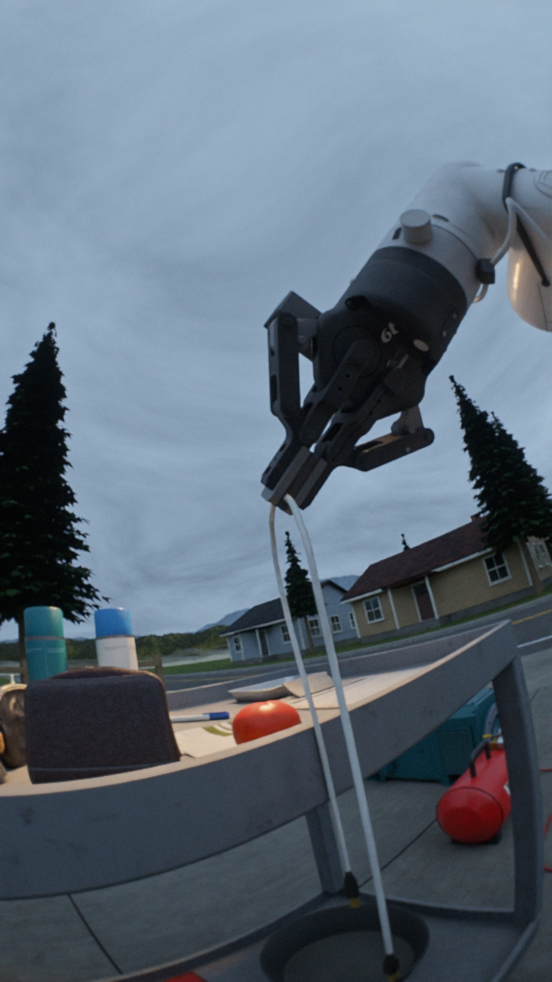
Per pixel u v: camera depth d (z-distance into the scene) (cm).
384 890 68.2
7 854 8.4
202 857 13.3
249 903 72.7
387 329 21.4
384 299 19.4
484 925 30.6
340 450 21.9
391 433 24.8
